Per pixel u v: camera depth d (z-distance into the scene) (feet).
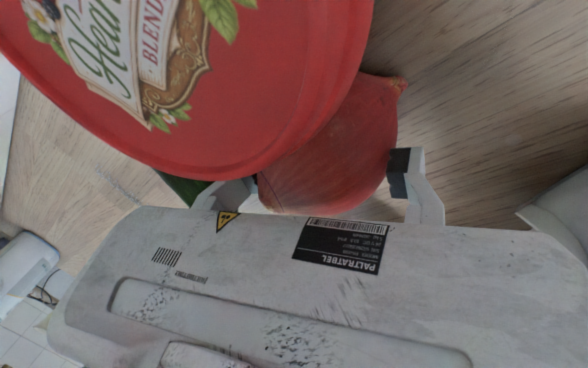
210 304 0.420
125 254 0.525
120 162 1.161
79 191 1.473
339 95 0.252
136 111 0.321
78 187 1.447
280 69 0.230
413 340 0.311
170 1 0.225
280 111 0.256
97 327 0.424
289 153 0.307
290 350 0.349
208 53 0.243
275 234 0.443
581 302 0.282
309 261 0.398
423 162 0.505
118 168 1.196
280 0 0.198
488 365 0.276
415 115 0.629
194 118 0.297
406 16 0.520
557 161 0.589
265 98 0.252
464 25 0.499
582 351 0.262
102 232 1.732
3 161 1.469
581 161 0.574
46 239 2.245
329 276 0.378
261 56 0.229
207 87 0.266
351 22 0.207
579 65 0.482
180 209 0.552
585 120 0.528
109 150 1.133
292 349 0.349
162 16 0.236
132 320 0.437
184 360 0.326
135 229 0.555
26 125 1.230
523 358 0.270
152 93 0.295
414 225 0.384
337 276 0.374
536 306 0.289
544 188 0.634
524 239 0.329
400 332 0.315
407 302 0.330
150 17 0.240
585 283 0.291
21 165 1.512
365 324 0.331
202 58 0.248
